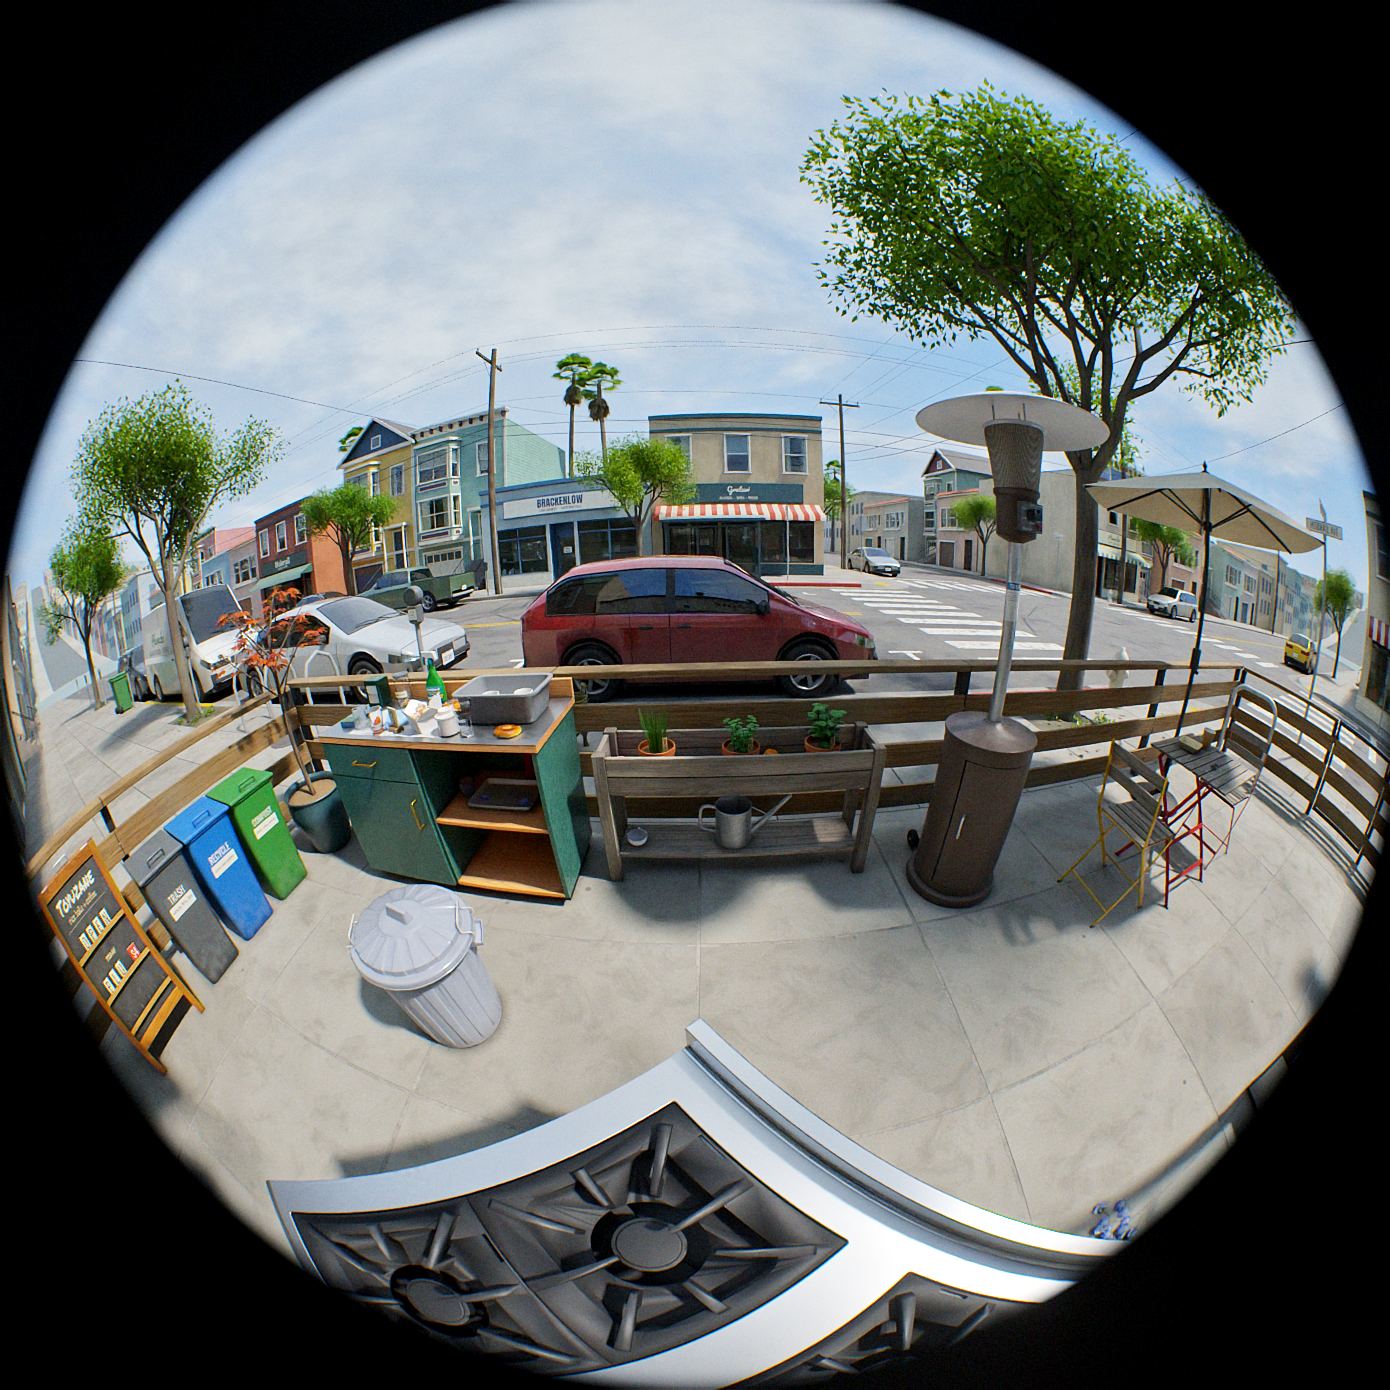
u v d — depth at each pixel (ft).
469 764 6.654
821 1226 0.693
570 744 6.445
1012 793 4.734
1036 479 3.829
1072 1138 1.384
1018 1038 3.003
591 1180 0.919
